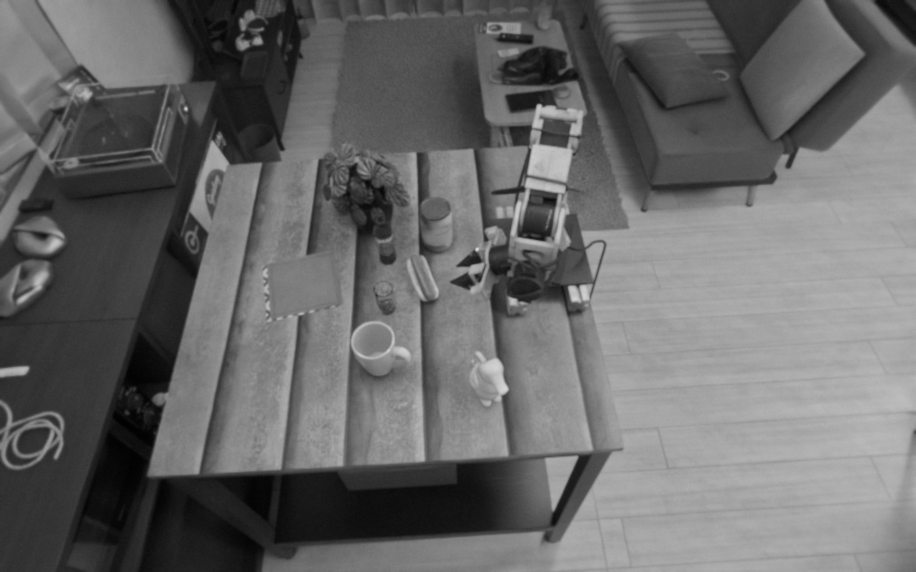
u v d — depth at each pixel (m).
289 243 1.393
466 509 1.641
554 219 0.933
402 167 1.538
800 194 2.643
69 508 1.034
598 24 2.937
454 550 1.792
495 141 2.557
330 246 1.383
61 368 1.208
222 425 1.120
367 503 1.660
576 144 0.952
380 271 1.333
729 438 1.973
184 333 1.250
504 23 2.869
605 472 1.921
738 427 1.996
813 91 2.106
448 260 1.346
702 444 1.965
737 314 2.269
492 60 2.682
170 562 1.373
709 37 2.725
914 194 2.620
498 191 1.070
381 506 1.654
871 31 1.998
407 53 3.393
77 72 1.705
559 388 1.145
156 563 1.372
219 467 1.070
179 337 1.520
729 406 2.043
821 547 1.759
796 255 2.434
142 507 1.303
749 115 2.382
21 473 1.075
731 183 2.439
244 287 1.319
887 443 1.943
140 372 1.446
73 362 1.215
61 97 1.620
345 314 1.266
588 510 1.849
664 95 2.383
